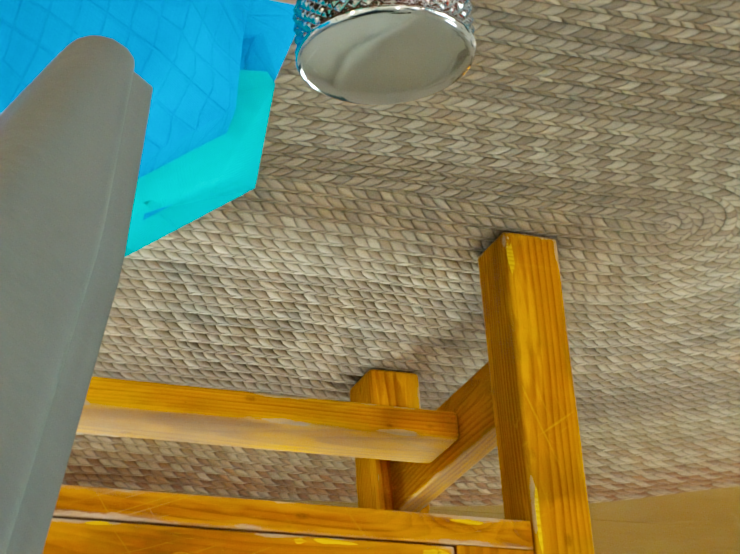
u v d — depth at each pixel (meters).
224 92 0.377
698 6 1.767
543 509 1.974
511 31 1.785
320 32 0.177
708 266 2.204
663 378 2.456
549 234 2.114
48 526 0.055
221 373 2.356
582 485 2.002
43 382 0.058
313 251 2.109
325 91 0.184
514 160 1.981
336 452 2.173
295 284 2.178
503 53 1.810
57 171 0.067
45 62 0.352
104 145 0.071
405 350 2.334
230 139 0.383
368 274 2.167
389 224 2.070
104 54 0.075
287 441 2.138
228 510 1.855
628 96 1.891
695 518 2.915
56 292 0.062
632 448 2.643
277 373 2.364
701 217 2.109
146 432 2.091
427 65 0.182
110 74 0.075
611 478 2.735
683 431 2.607
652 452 2.660
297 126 1.894
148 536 1.814
